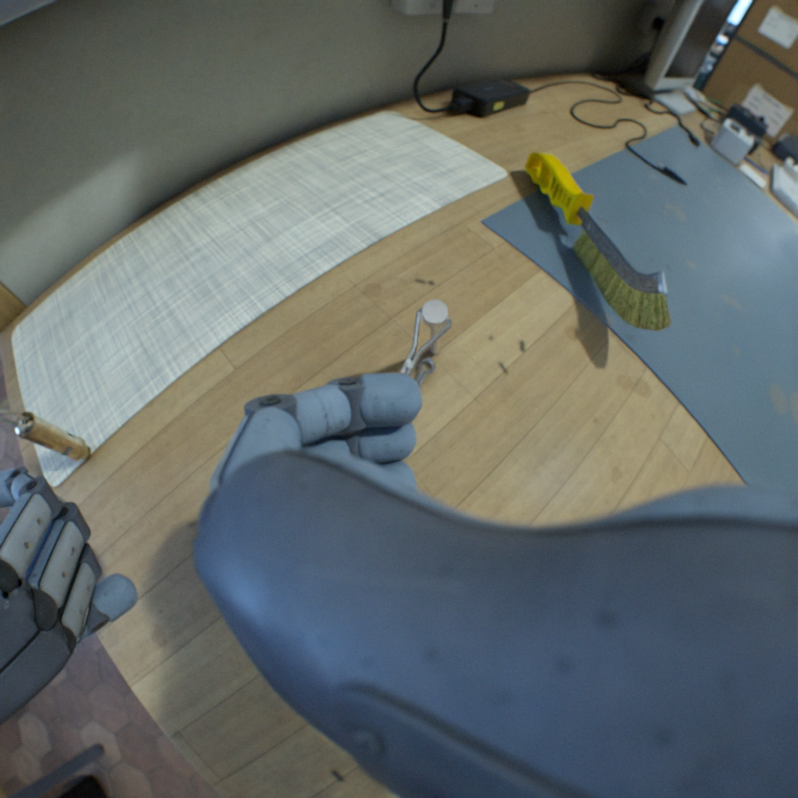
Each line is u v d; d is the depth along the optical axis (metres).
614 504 0.225
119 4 0.137
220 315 0.261
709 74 0.911
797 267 0.383
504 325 0.273
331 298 0.273
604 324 0.282
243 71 0.262
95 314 0.259
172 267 0.279
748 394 0.267
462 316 0.274
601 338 0.276
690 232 0.356
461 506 0.221
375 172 0.337
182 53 0.207
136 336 0.252
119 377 0.238
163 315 0.260
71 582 0.093
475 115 0.413
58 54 0.136
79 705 0.666
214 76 0.247
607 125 0.463
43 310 0.259
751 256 0.363
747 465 0.239
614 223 0.338
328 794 0.146
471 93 0.390
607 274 0.271
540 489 0.228
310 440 0.090
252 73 0.270
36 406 0.223
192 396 0.238
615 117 0.488
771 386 0.275
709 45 0.487
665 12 0.491
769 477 0.235
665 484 0.232
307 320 0.265
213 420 0.233
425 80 0.417
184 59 0.213
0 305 0.238
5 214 0.191
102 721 0.661
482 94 0.391
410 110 0.408
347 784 0.150
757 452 0.244
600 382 0.260
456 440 0.237
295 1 0.225
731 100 0.920
